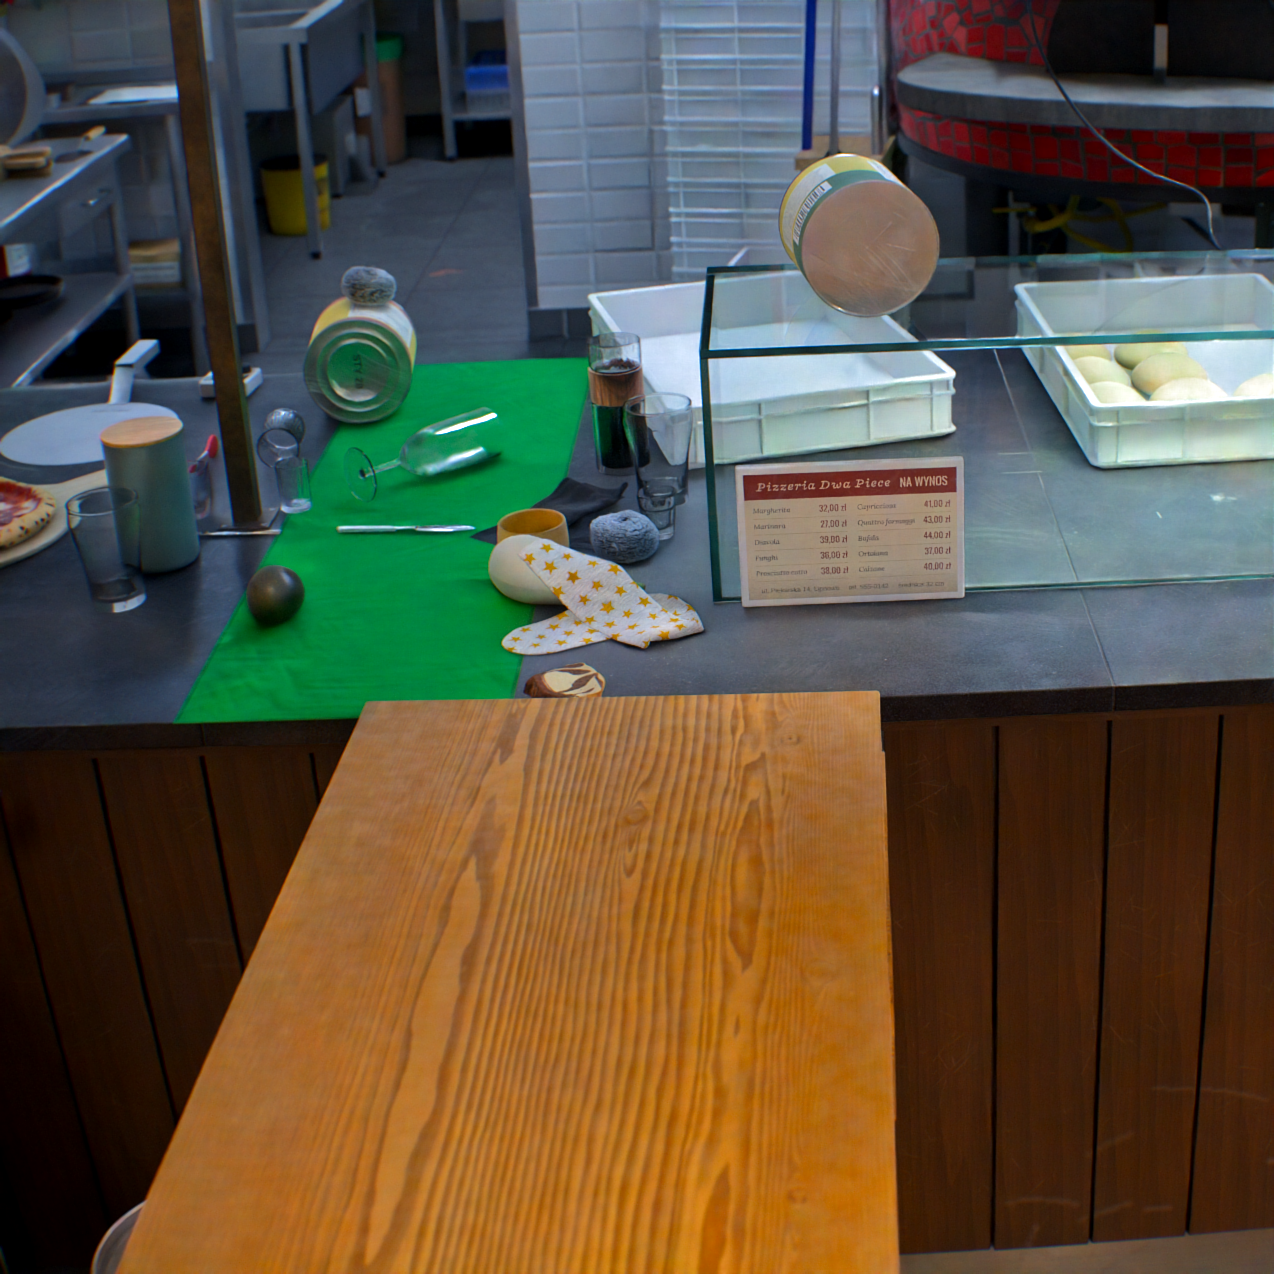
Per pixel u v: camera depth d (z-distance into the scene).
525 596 2.288
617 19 6.112
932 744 2.176
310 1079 1.403
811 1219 1.265
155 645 2.234
